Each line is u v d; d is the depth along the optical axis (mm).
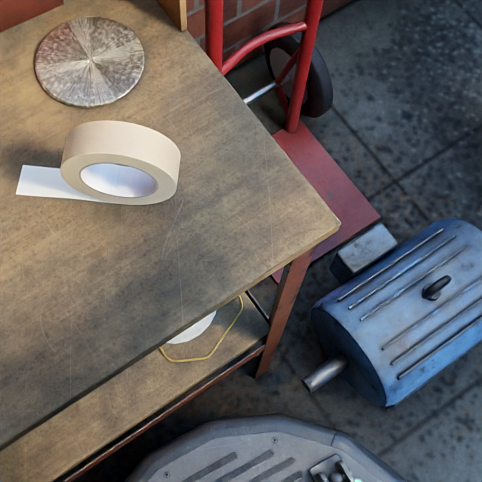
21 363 590
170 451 1020
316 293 1368
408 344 1113
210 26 990
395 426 1284
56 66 684
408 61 1558
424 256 1161
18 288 612
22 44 699
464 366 1325
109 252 626
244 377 1308
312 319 1239
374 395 1164
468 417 1292
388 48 1568
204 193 648
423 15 1602
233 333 1035
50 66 683
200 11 1294
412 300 1128
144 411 993
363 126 1498
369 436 1276
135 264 622
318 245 1391
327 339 1220
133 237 631
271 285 1371
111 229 633
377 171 1462
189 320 606
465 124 1506
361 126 1498
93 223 635
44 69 682
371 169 1463
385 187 1450
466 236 1178
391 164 1469
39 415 575
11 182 647
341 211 1418
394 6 1609
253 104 1511
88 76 681
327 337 1213
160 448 1031
